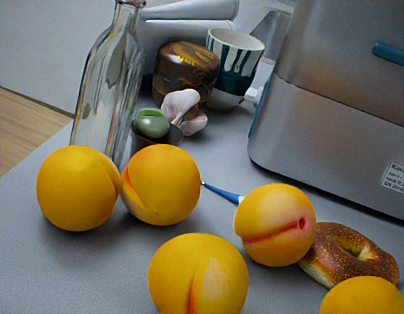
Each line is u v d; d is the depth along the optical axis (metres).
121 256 0.476
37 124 0.743
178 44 0.724
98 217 0.465
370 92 0.588
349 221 0.628
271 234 0.478
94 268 0.454
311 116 0.615
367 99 0.591
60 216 0.455
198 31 0.762
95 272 0.451
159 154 0.495
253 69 0.761
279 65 0.618
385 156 0.611
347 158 0.623
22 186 0.521
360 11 0.557
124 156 0.619
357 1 0.553
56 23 2.287
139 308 0.429
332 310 0.404
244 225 0.487
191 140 0.694
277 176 0.673
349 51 0.576
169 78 0.700
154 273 0.403
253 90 0.723
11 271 0.423
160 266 0.401
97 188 0.455
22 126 0.728
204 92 0.716
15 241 0.454
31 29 2.327
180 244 0.407
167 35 0.723
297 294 0.494
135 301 0.435
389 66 0.571
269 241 0.478
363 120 0.601
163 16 0.716
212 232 0.542
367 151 0.614
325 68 0.590
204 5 0.776
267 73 0.991
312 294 0.499
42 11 2.280
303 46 0.589
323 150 0.627
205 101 0.732
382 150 0.609
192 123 0.671
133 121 0.584
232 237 0.543
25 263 0.436
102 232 0.497
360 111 0.598
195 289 0.388
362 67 0.579
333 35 0.574
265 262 0.495
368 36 0.565
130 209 0.504
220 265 0.394
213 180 0.626
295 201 0.485
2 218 0.474
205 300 0.385
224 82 0.756
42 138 0.716
